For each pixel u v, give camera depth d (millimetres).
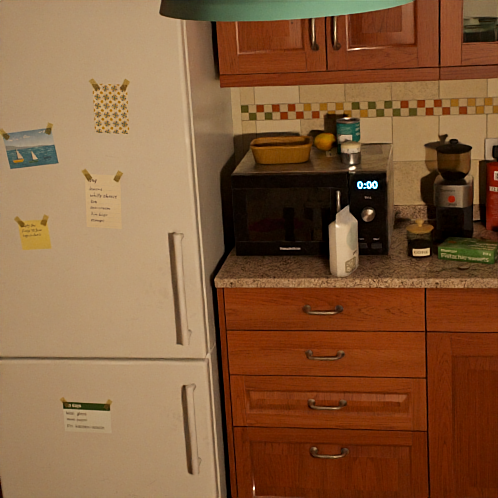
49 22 3261
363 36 3468
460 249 3486
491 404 3490
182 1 1376
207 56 3546
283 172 3546
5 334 3589
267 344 3552
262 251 3610
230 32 3528
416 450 3577
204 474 3623
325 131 3901
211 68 3602
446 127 3829
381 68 3485
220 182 3728
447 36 3425
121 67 3265
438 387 3500
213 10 1340
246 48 3543
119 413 3607
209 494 3642
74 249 3462
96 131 3335
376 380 3528
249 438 3662
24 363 3610
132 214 3396
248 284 3469
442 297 3411
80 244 3453
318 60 3509
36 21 3266
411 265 3489
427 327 3447
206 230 3517
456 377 3489
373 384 3534
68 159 3377
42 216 3446
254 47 3537
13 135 3382
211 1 1343
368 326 3478
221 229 3740
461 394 3500
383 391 3536
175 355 3514
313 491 3686
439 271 3414
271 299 3504
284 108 3900
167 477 3648
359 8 1330
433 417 3533
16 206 3450
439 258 3526
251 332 3549
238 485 3720
